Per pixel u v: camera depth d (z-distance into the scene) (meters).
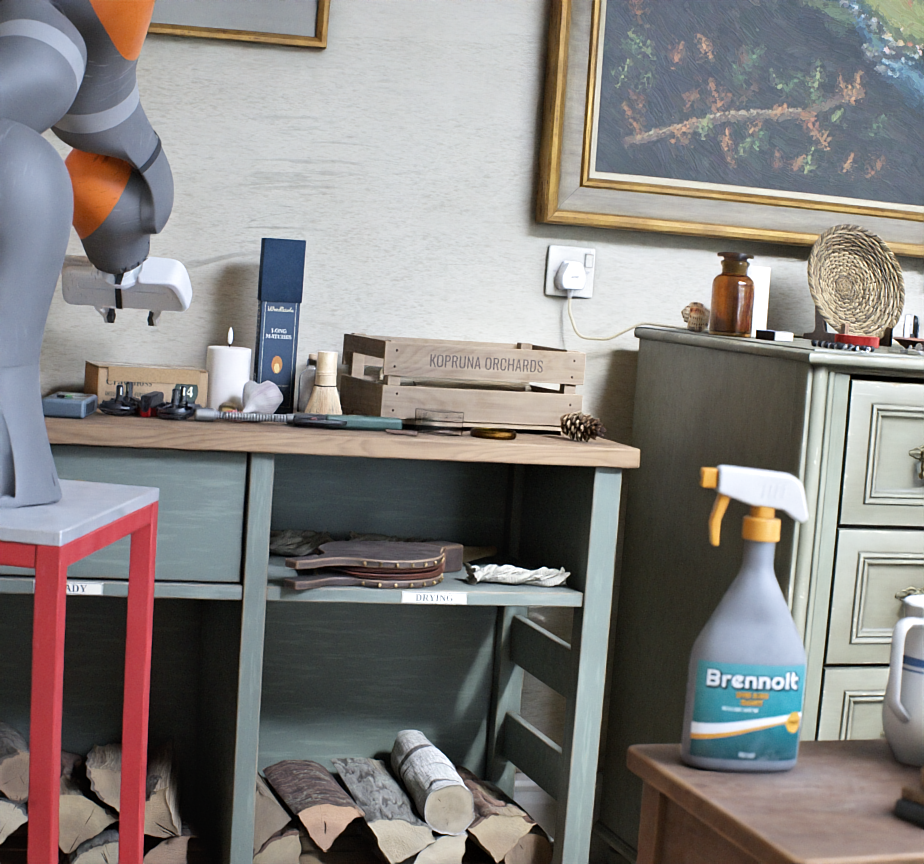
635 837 3.130
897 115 3.375
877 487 2.667
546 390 3.072
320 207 3.103
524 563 3.096
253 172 3.064
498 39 3.162
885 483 2.670
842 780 1.632
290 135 3.076
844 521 2.658
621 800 3.200
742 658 1.629
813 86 3.320
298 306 2.968
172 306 2.847
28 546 1.940
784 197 3.313
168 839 2.744
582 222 3.181
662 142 3.246
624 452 2.810
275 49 3.054
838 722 2.682
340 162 3.105
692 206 3.260
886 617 2.694
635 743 3.154
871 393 2.647
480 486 3.194
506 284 3.210
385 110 3.118
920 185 3.403
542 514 3.085
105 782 2.712
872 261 3.233
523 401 2.921
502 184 3.190
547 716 3.312
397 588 2.757
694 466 2.980
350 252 3.125
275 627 3.115
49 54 2.215
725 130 3.278
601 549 2.833
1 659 2.987
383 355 2.844
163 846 2.743
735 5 3.261
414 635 3.187
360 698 3.170
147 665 2.365
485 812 2.892
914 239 3.387
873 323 3.204
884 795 1.586
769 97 3.297
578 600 2.837
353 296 3.134
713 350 2.929
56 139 2.965
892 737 1.706
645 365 3.194
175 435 2.612
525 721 3.152
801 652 1.643
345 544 2.871
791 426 2.660
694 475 2.978
